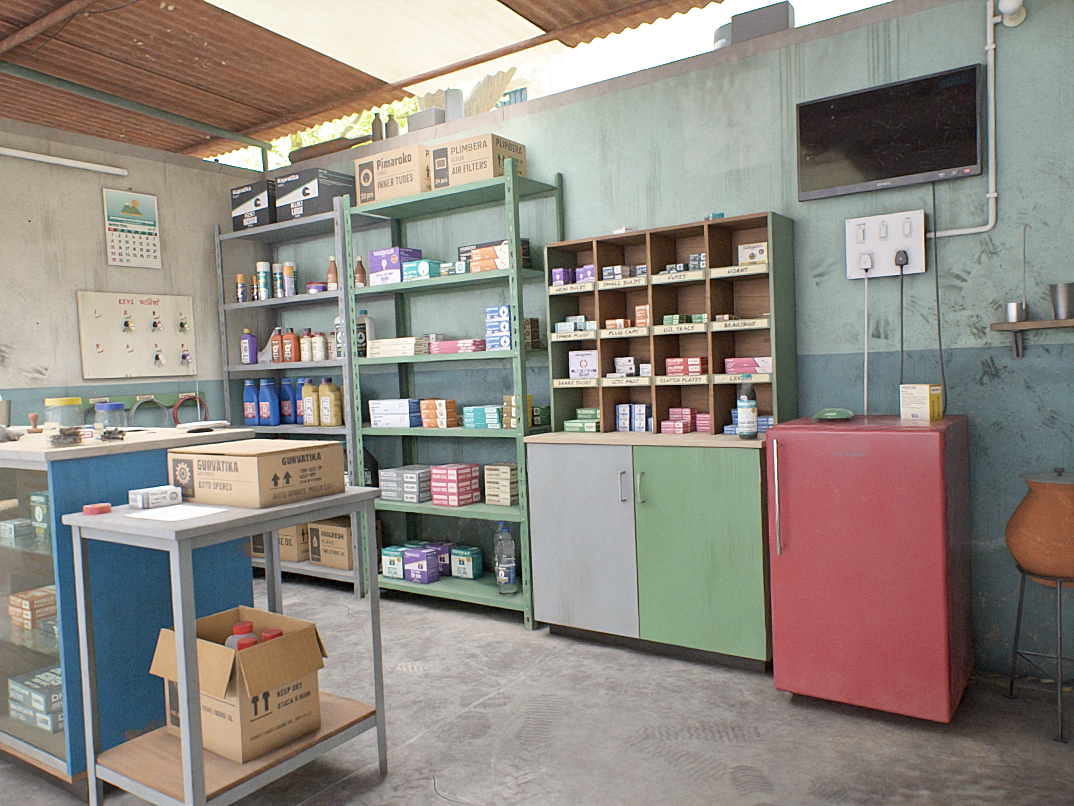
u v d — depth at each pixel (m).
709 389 2.884
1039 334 2.517
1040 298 2.510
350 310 3.715
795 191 2.907
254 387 4.309
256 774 1.840
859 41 2.757
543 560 3.121
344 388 3.770
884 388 2.779
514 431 3.233
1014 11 2.397
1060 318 2.404
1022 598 2.403
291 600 3.830
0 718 2.383
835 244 2.840
